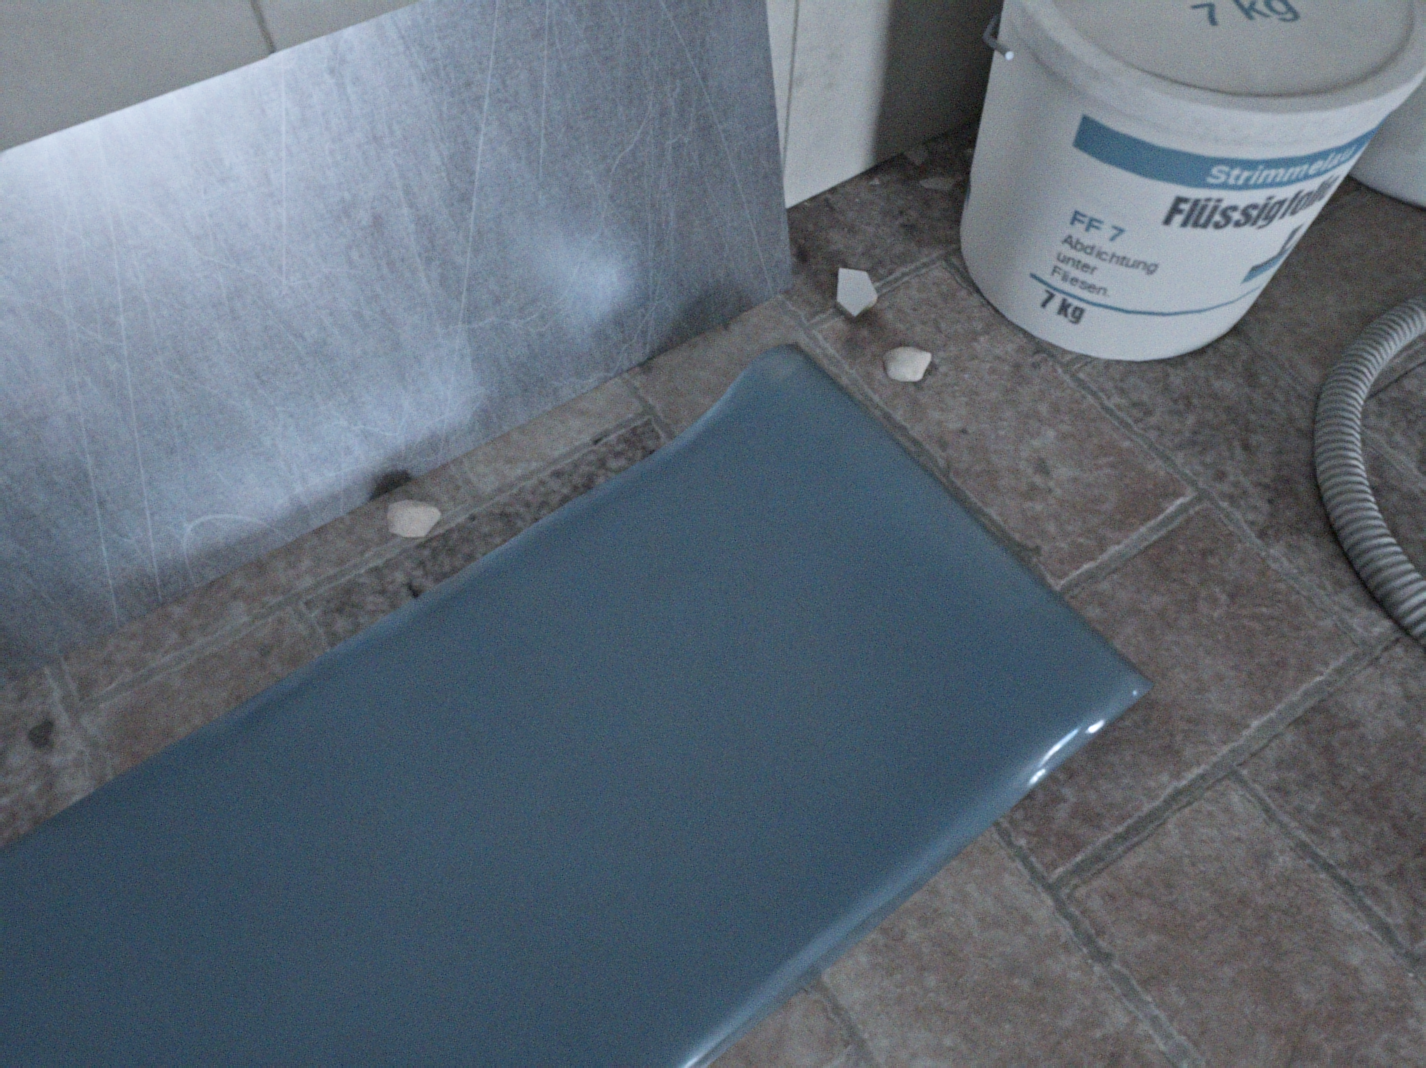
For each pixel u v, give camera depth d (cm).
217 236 50.8
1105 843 53.9
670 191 63.6
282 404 57.5
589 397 68.4
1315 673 58.9
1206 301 65.5
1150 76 54.0
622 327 67.3
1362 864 53.5
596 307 65.3
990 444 66.8
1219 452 66.6
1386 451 66.8
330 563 61.9
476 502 64.2
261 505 60.2
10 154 44.5
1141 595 61.3
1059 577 61.9
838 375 69.6
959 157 80.8
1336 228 77.2
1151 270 62.9
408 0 49.6
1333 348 71.2
